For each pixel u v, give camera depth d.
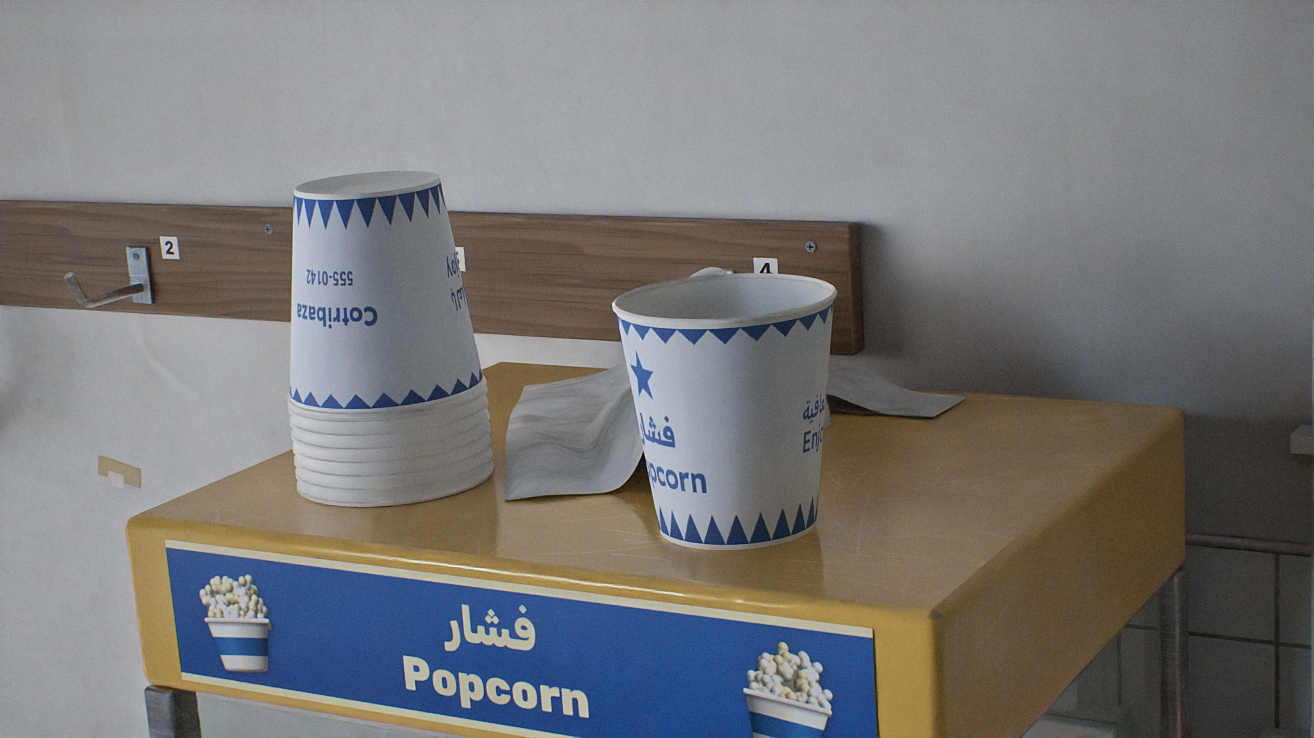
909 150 1.444
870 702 1.037
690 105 1.517
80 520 1.916
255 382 1.777
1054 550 1.142
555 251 1.580
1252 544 1.383
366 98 1.654
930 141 1.435
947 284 1.453
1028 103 1.395
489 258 1.610
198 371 1.805
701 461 1.110
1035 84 1.390
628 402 1.285
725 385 1.092
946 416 1.352
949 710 1.026
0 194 1.870
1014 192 1.414
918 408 1.367
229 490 1.298
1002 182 1.417
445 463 1.251
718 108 1.507
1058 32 1.375
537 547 1.150
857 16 1.439
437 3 1.601
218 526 1.230
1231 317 1.363
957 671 1.030
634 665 1.101
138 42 1.753
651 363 1.105
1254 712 1.411
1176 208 1.364
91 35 1.776
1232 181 1.342
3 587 1.987
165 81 1.748
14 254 1.853
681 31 1.507
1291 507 1.373
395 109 1.643
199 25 1.717
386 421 1.231
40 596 1.965
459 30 1.597
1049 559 1.136
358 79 1.653
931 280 1.458
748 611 1.060
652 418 1.120
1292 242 1.333
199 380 1.807
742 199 1.514
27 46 1.813
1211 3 1.323
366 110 1.656
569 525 1.184
